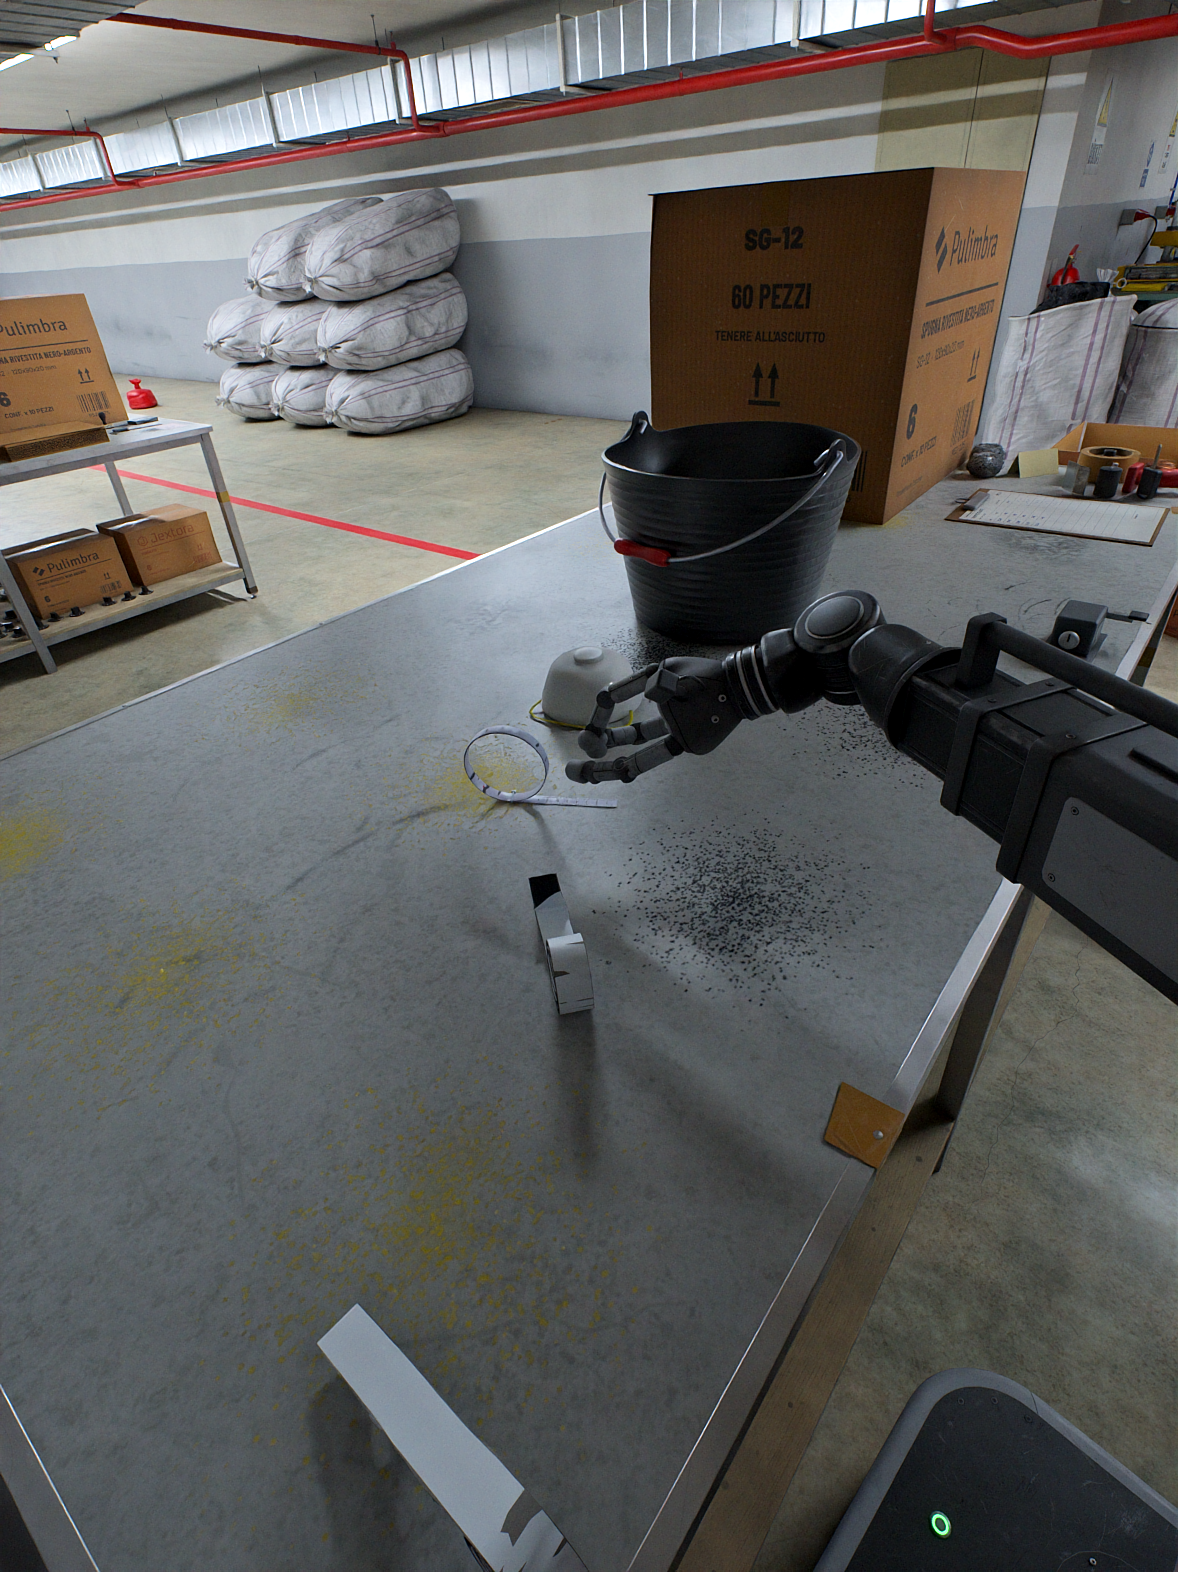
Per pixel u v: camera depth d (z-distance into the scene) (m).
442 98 5.631
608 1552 0.342
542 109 5.308
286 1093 0.537
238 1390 0.398
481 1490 0.323
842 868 0.692
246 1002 0.604
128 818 0.813
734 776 0.817
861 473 1.427
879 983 0.587
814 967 0.603
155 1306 0.432
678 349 1.517
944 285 1.337
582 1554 0.342
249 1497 0.363
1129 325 4.324
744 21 4.306
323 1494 0.363
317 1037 0.574
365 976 0.619
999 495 1.549
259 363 7.979
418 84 5.696
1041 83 4.486
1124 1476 0.882
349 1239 0.456
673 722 0.671
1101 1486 0.876
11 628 3.379
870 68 4.942
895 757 0.829
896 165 5.076
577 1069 0.540
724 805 0.777
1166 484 1.493
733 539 0.957
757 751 0.853
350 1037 0.572
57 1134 0.521
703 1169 0.478
